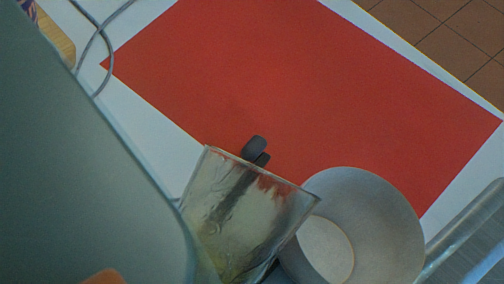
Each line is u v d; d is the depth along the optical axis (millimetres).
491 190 394
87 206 117
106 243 113
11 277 110
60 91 128
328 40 450
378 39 451
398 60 442
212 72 437
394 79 435
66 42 422
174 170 403
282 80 434
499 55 1597
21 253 112
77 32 452
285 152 409
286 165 405
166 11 460
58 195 118
